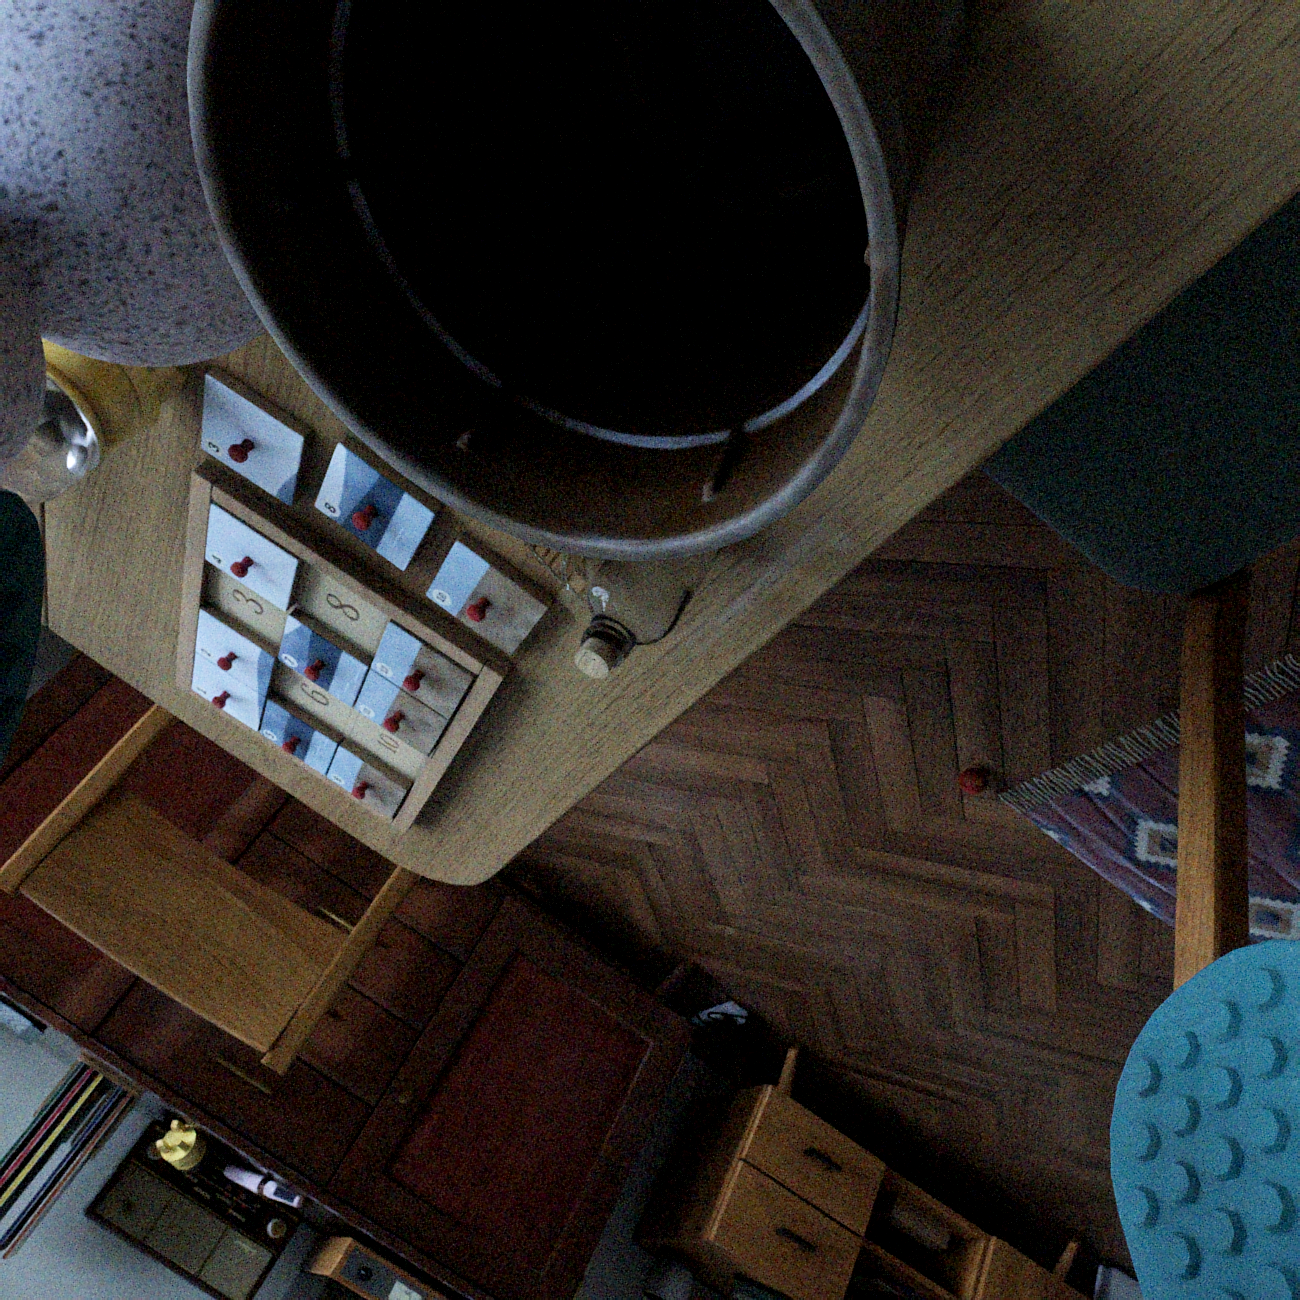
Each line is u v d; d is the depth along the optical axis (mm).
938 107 261
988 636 1424
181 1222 1969
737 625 505
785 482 232
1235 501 653
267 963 1153
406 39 263
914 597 1432
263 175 249
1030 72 291
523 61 311
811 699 1673
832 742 1725
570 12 321
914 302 355
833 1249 2318
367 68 257
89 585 786
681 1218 2386
